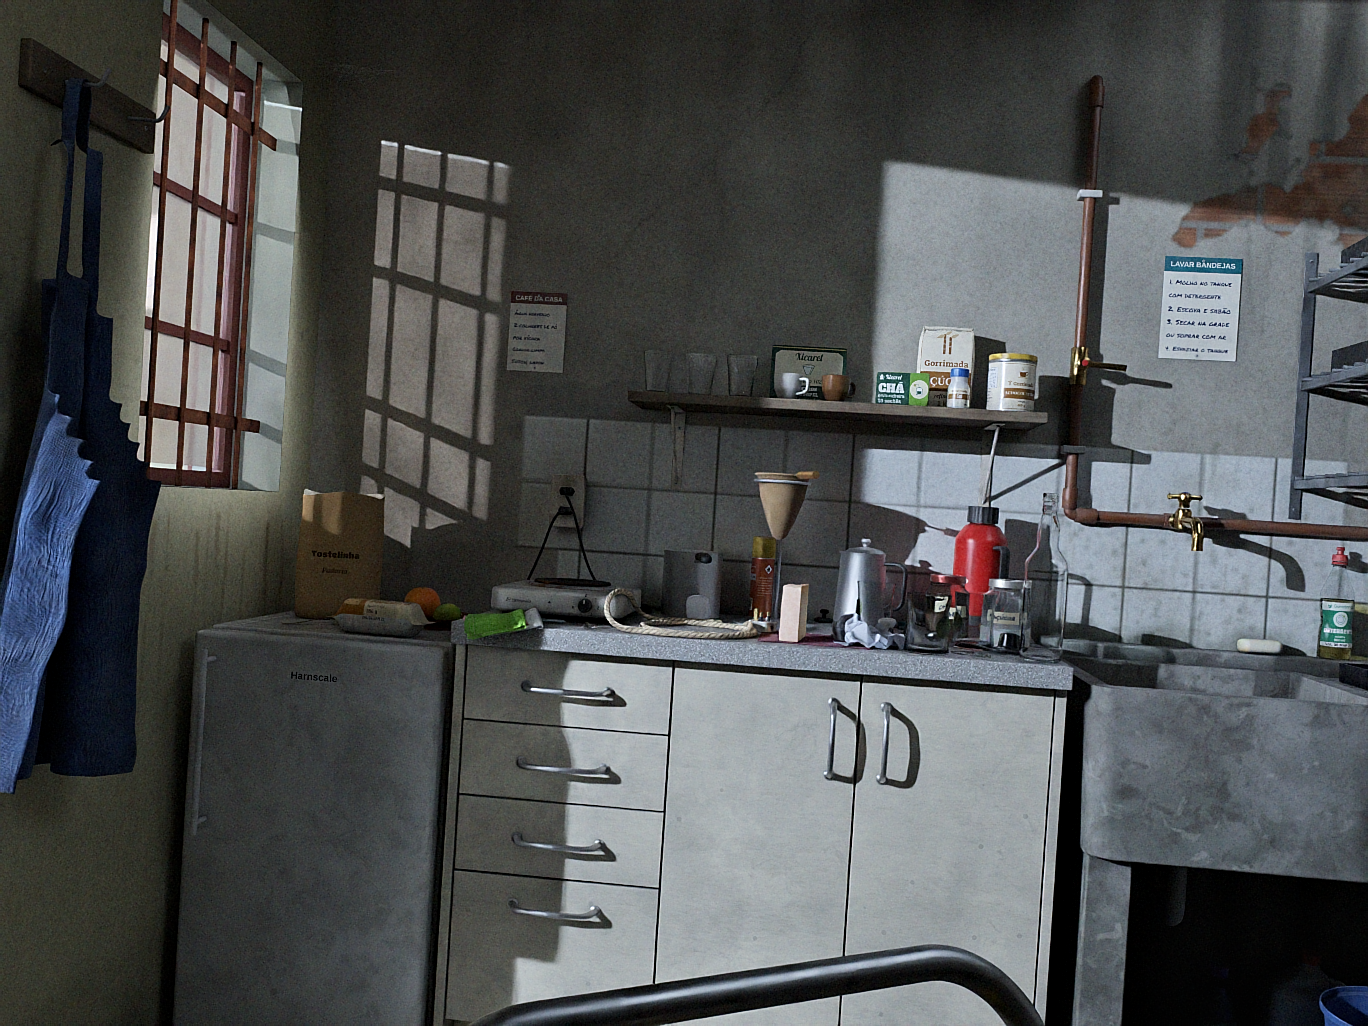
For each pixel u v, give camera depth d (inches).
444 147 106.55
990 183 101.76
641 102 104.75
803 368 101.13
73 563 70.12
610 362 105.11
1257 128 99.55
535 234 105.74
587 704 84.63
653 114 104.64
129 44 76.78
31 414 69.60
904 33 102.44
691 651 82.28
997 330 101.74
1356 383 97.74
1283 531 98.35
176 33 89.94
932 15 102.19
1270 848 78.94
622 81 104.91
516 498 106.00
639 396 96.97
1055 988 88.70
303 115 102.13
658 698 84.11
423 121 106.73
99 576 70.55
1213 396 99.98
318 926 85.94
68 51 70.81
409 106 106.85
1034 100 101.36
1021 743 81.61
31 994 73.04
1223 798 79.11
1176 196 100.22
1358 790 78.20
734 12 103.90
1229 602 99.91
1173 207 100.25
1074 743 85.05
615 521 105.12
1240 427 99.77
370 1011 85.58
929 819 82.25
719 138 104.07
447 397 106.60
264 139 99.80
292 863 86.12
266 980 86.35
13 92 66.36
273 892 86.27
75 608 69.85
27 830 71.66
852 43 102.88
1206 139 99.96
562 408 105.56
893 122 102.56
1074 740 85.07
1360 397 98.81
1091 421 100.99
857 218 102.90
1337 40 98.88
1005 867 81.75
